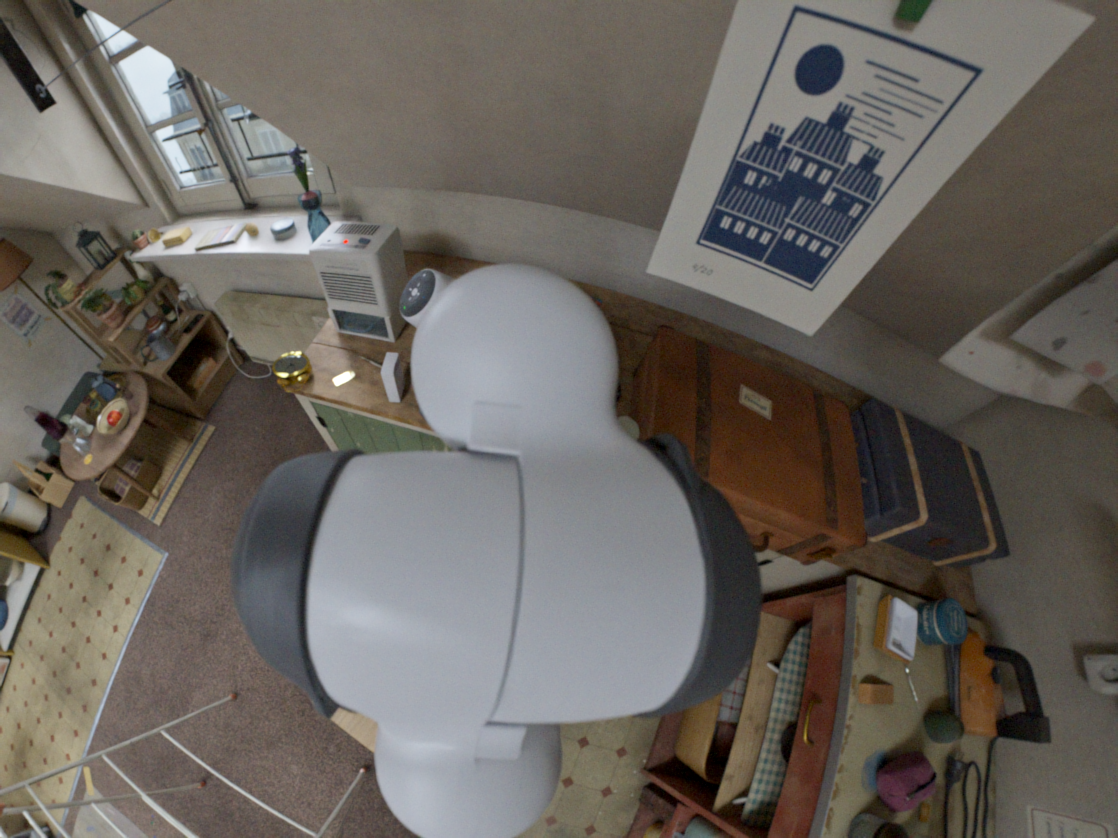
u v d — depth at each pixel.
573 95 0.357
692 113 0.301
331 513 0.121
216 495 1.749
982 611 0.385
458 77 0.378
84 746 1.255
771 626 0.813
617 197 0.620
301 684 0.128
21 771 1.180
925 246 0.256
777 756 0.601
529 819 0.125
